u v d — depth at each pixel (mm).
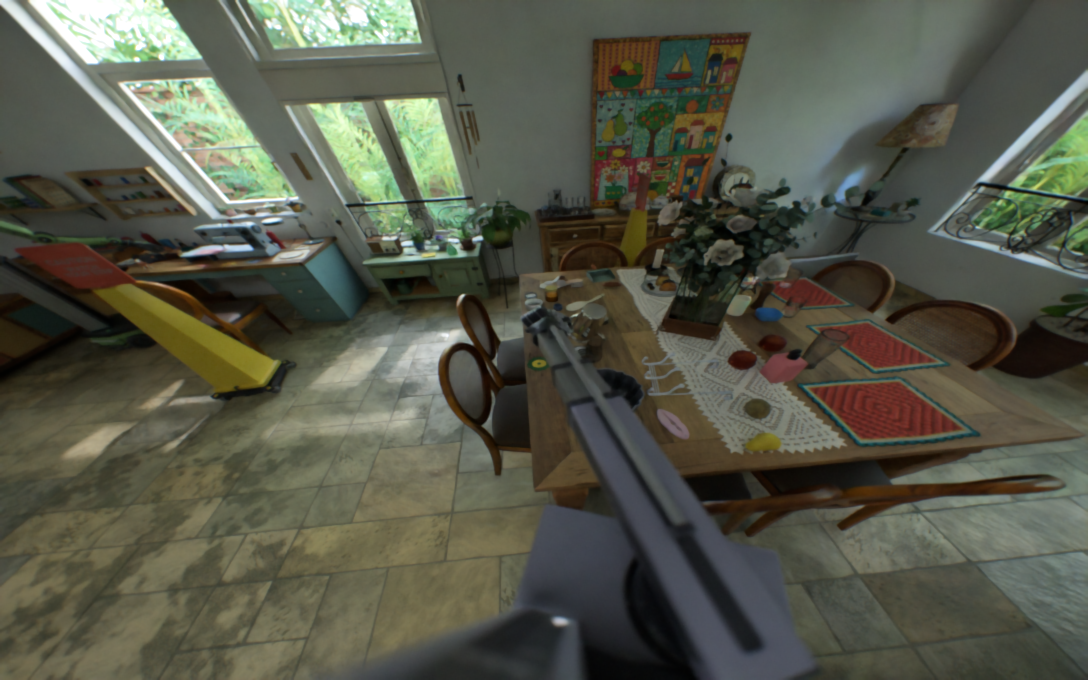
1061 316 1850
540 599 427
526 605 419
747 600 309
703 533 358
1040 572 1239
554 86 2164
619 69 2090
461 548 1391
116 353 2704
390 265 2796
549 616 368
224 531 1491
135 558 1414
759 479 1246
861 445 941
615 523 500
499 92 2164
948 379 1142
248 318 2388
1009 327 1157
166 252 2637
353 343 2674
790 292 1678
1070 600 1168
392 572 1330
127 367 2538
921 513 1429
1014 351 2017
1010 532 1352
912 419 1008
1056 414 1817
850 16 2013
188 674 1109
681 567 333
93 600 1295
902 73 2278
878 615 1157
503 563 1339
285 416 2050
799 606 1187
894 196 2942
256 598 1277
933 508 1442
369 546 1413
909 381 1142
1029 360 1967
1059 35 1957
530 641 203
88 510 1600
